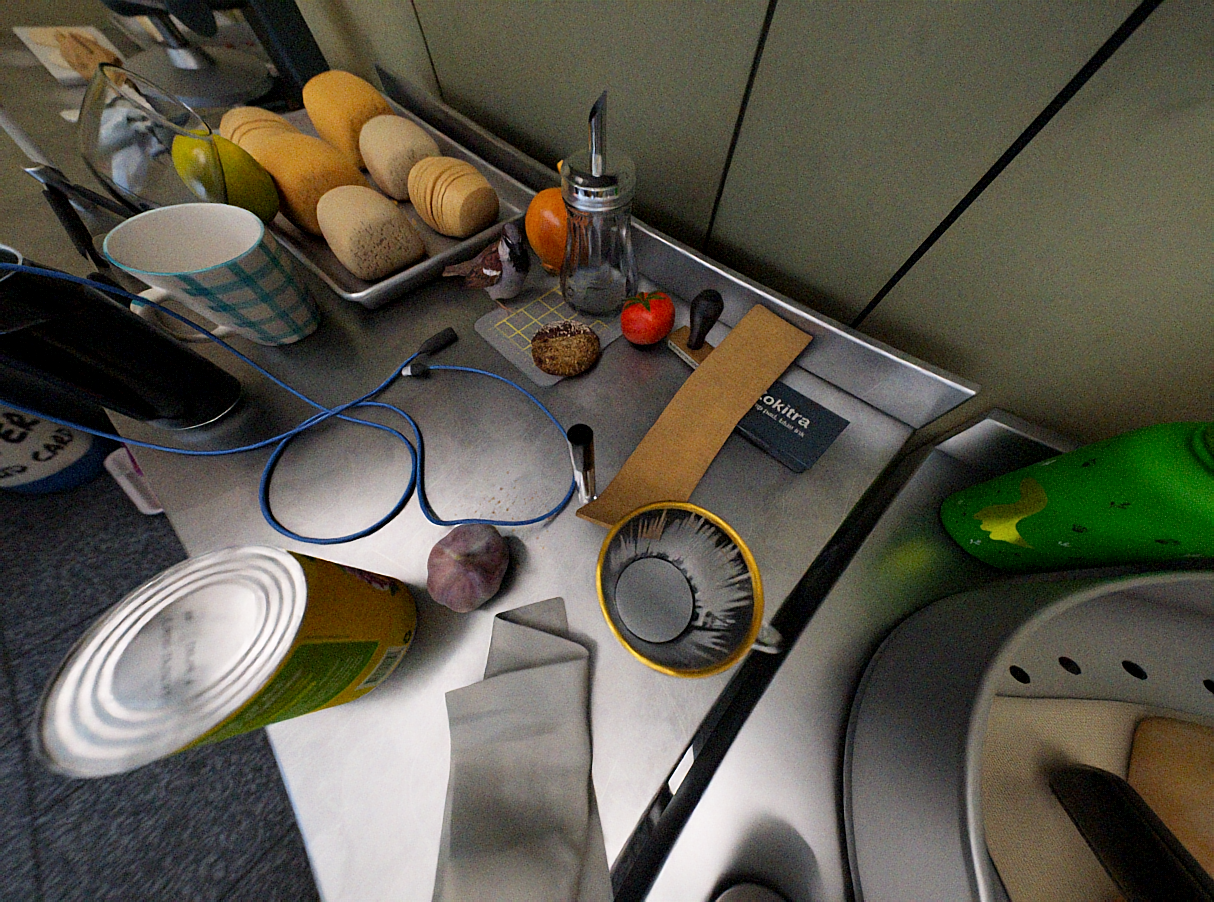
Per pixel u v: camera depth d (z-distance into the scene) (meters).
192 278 0.300
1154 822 0.205
